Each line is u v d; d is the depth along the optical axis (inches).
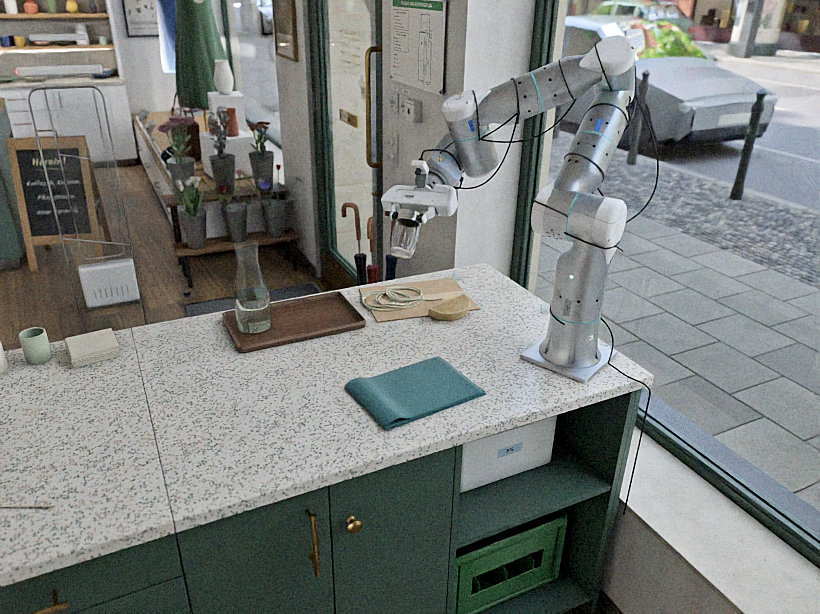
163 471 50.80
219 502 47.89
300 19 145.42
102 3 253.63
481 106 64.19
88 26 254.71
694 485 76.16
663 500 73.86
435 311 73.71
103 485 49.28
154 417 56.95
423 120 101.70
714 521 71.10
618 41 61.66
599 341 70.35
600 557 75.77
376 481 54.57
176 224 165.81
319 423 56.58
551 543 76.93
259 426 56.06
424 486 57.44
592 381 63.27
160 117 266.84
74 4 243.46
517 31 89.45
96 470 50.75
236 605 53.34
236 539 50.46
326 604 58.15
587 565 77.72
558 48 93.25
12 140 164.13
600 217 57.82
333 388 61.44
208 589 51.30
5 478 49.78
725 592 62.82
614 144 62.41
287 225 189.48
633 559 75.20
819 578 64.49
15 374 62.66
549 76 63.12
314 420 56.95
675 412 89.65
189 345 68.12
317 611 58.00
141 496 48.31
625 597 77.88
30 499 47.84
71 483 49.41
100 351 64.60
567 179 61.08
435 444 54.73
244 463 51.77
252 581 53.03
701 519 71.34
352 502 54.34
